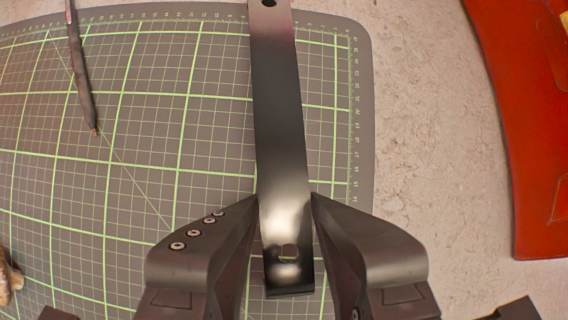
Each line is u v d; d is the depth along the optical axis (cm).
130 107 17.1
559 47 11.2
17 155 15.7
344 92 18.7
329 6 19.9
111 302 15.2
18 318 13.7
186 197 16.8
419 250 6.8
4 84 16.2
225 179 17.1
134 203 16.4
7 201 15.1
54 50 17.1
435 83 19.9
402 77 19.6
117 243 15.9
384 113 19.1
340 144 18.1
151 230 16.3
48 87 16.7
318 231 12.8
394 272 6.6
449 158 19.2
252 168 17.4
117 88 17.2
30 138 16.0
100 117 16.8
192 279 6.8
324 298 16.7
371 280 6.6
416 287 6.5
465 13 21.7
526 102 15.8
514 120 17.6
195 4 18.6
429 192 18.6
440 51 20.5
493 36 18.1
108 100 17.0
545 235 14.1
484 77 20.8
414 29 20.5
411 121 19.2
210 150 17.3
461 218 18.6
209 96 17.7
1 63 16.3
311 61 18.7
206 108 17.6
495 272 18.4
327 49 19.0
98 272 15.4
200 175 17.0
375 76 19.4
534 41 13.6
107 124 16.8
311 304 16.6
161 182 16.7
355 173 18.0
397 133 18.9
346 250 8.4
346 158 18.0
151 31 18.0
